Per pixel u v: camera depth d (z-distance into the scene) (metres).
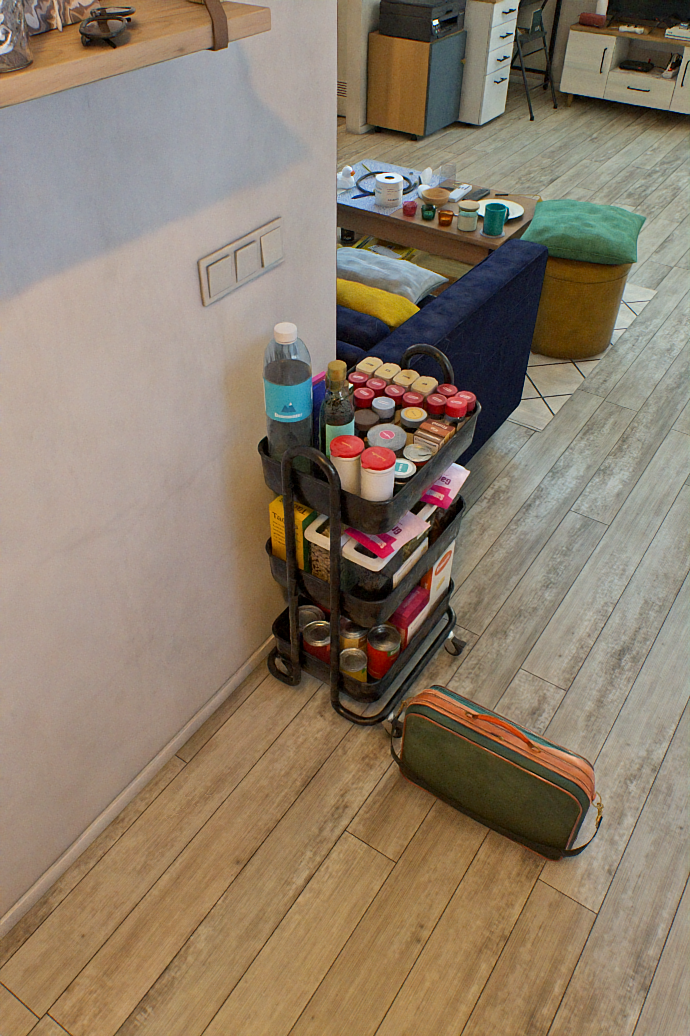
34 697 1.394
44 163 1.011
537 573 2.330
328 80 1.417
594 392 3.030
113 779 1.716
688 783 1.844
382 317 2.075
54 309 1.111
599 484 2.631
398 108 5.043
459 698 1.687
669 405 2.972
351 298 2.135
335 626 1.672
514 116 5.545
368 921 1.612
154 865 1.690
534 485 2.623
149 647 1.636
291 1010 1.494
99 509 1.347
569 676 2.062
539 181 4.640
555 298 3.034
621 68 5.444
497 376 2.410
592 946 1.582
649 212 4.320
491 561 2.364
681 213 4.315
